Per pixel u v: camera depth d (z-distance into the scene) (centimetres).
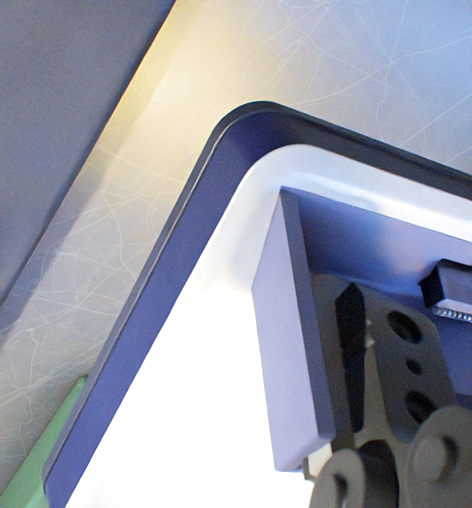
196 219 12.6
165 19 25.8
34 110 26.1
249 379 13.9
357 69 30.1
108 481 14.2
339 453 9.7
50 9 24.0
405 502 9.0
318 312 12.2
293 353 10.8
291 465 10.9
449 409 8.2
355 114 31.5
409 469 8.4
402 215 12.9
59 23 24.4
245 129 12.1
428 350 11.7
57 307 34.1
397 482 9.3
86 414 14.7
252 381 13.9
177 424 13.9
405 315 12.1
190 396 13.6
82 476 14.3
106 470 14.0
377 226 12.9
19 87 25.3
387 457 9.7
